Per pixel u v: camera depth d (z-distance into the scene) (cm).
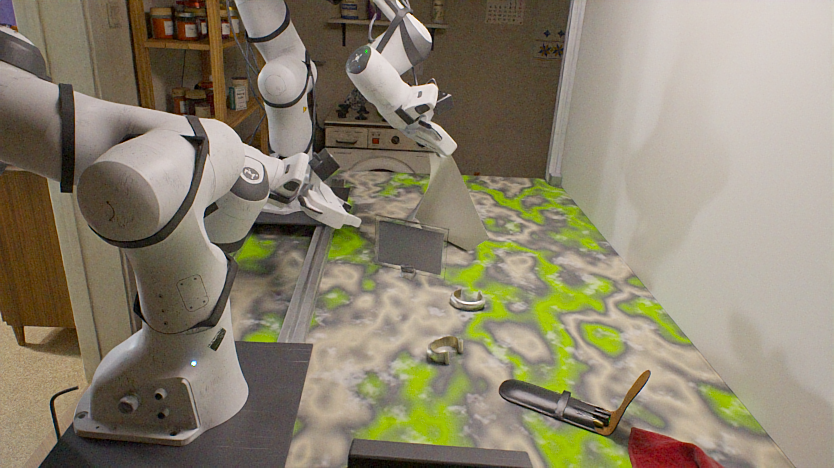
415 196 182.4
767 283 90.0
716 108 106.1
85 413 77.7
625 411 91.8
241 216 102.3
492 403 92.0
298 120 144.6
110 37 193.5
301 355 93.5
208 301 72.8
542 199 185.8
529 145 366.5
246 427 77.8
